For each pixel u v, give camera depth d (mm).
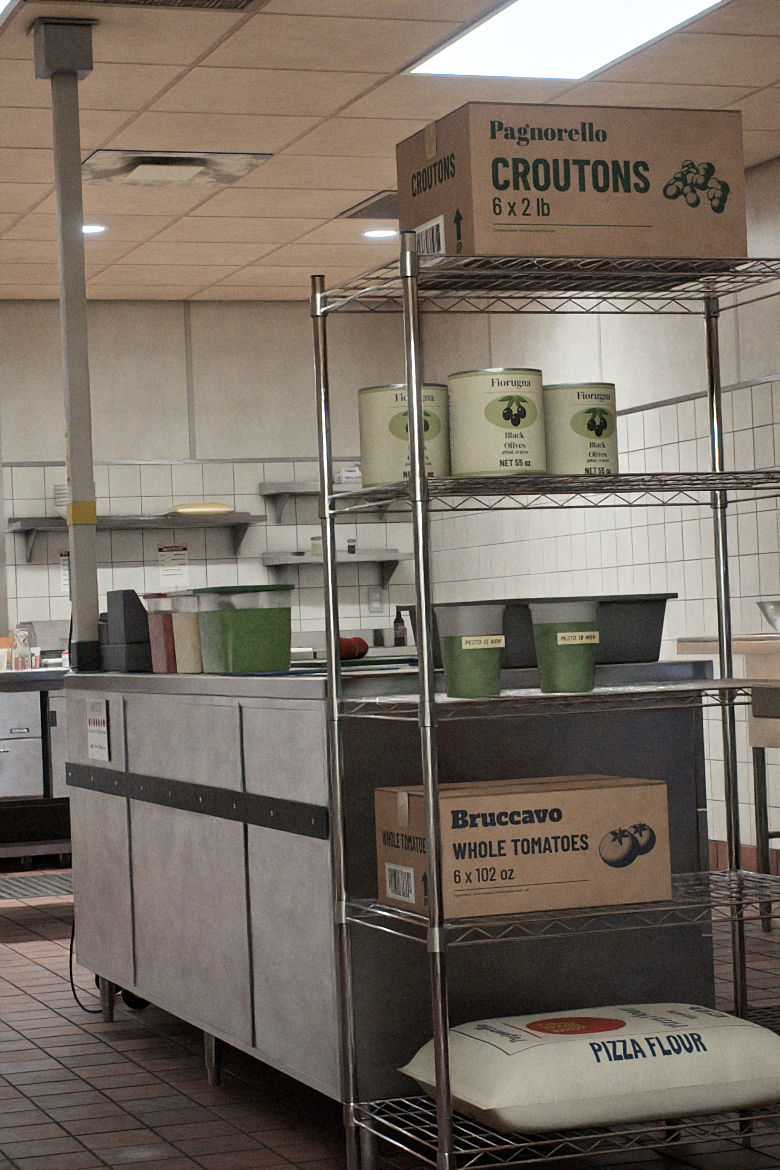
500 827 4071
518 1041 4129
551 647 4139
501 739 4553
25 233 9831
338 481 12071
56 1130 5057
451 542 12069
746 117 8129
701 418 9502
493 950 4537
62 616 11727
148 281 11284
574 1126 4054
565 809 4111
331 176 8875
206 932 5263
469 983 4520
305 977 4607
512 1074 4026
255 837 4887
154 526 11783
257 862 4880
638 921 4635
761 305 9019
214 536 11983
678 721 4673
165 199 9196
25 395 11696
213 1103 5278
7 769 10752
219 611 5411
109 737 6060
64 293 6500
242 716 4945
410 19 6642
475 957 4525
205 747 5219
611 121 4138
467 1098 4069
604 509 10372
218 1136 4936
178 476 11932
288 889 4689
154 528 11890
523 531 11209
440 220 4194
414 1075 4298
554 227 4099
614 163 4138
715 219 4198
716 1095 4124
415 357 3938
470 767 4531
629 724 4639
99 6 6368
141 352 11887
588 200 4120
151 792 5640
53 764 10819
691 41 7023
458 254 3978
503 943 4544
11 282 11140
